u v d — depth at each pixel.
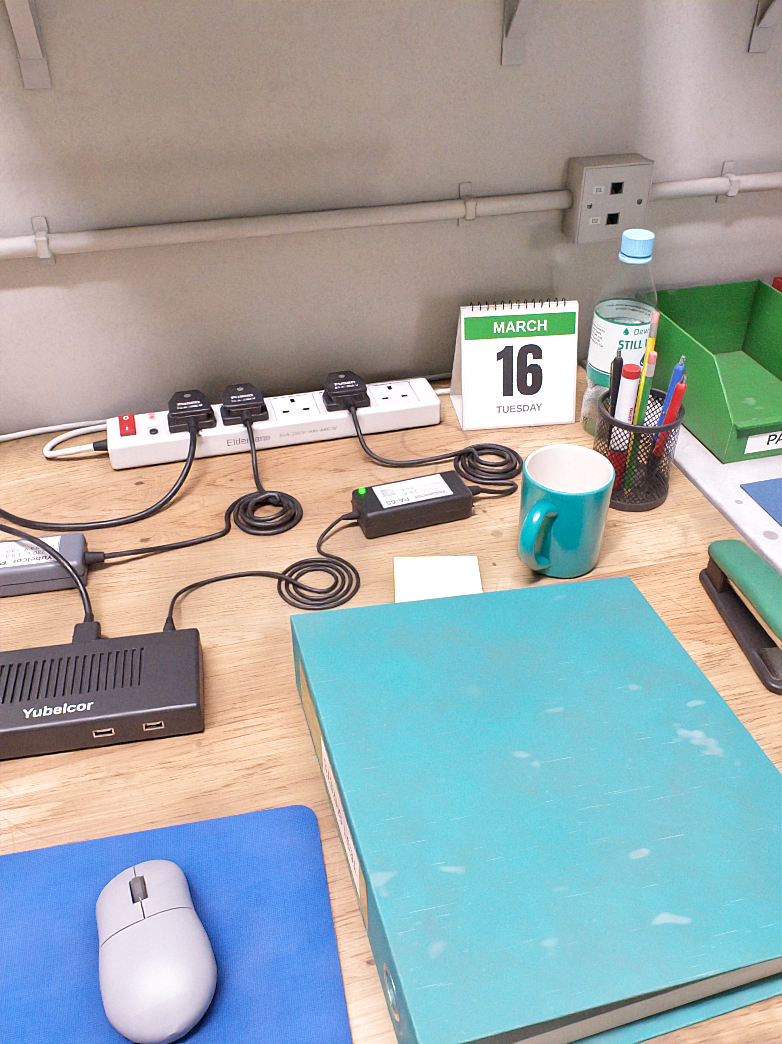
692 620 0.784
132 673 0.690
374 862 0.516
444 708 0.618
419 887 0.506
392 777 0.566
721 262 1.156
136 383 1.033
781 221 1.146
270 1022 0.511
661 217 1.096
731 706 0.706
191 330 1.015
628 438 0.899
